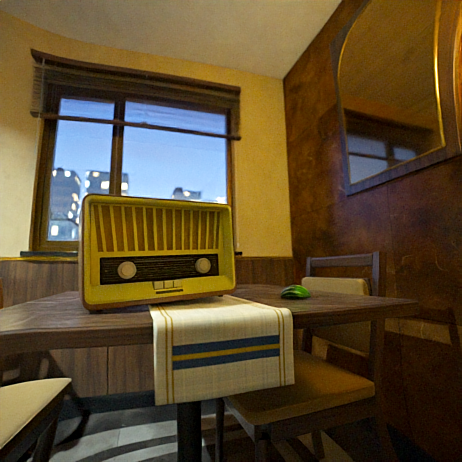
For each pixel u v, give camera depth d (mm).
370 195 1390
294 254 2069
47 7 1661
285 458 1148
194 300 724
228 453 1187
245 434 1332
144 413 1549
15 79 1681
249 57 2060
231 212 717
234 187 2048
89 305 521
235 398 765
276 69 2195
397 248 1228
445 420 1028
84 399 1529
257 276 1973
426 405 1076
